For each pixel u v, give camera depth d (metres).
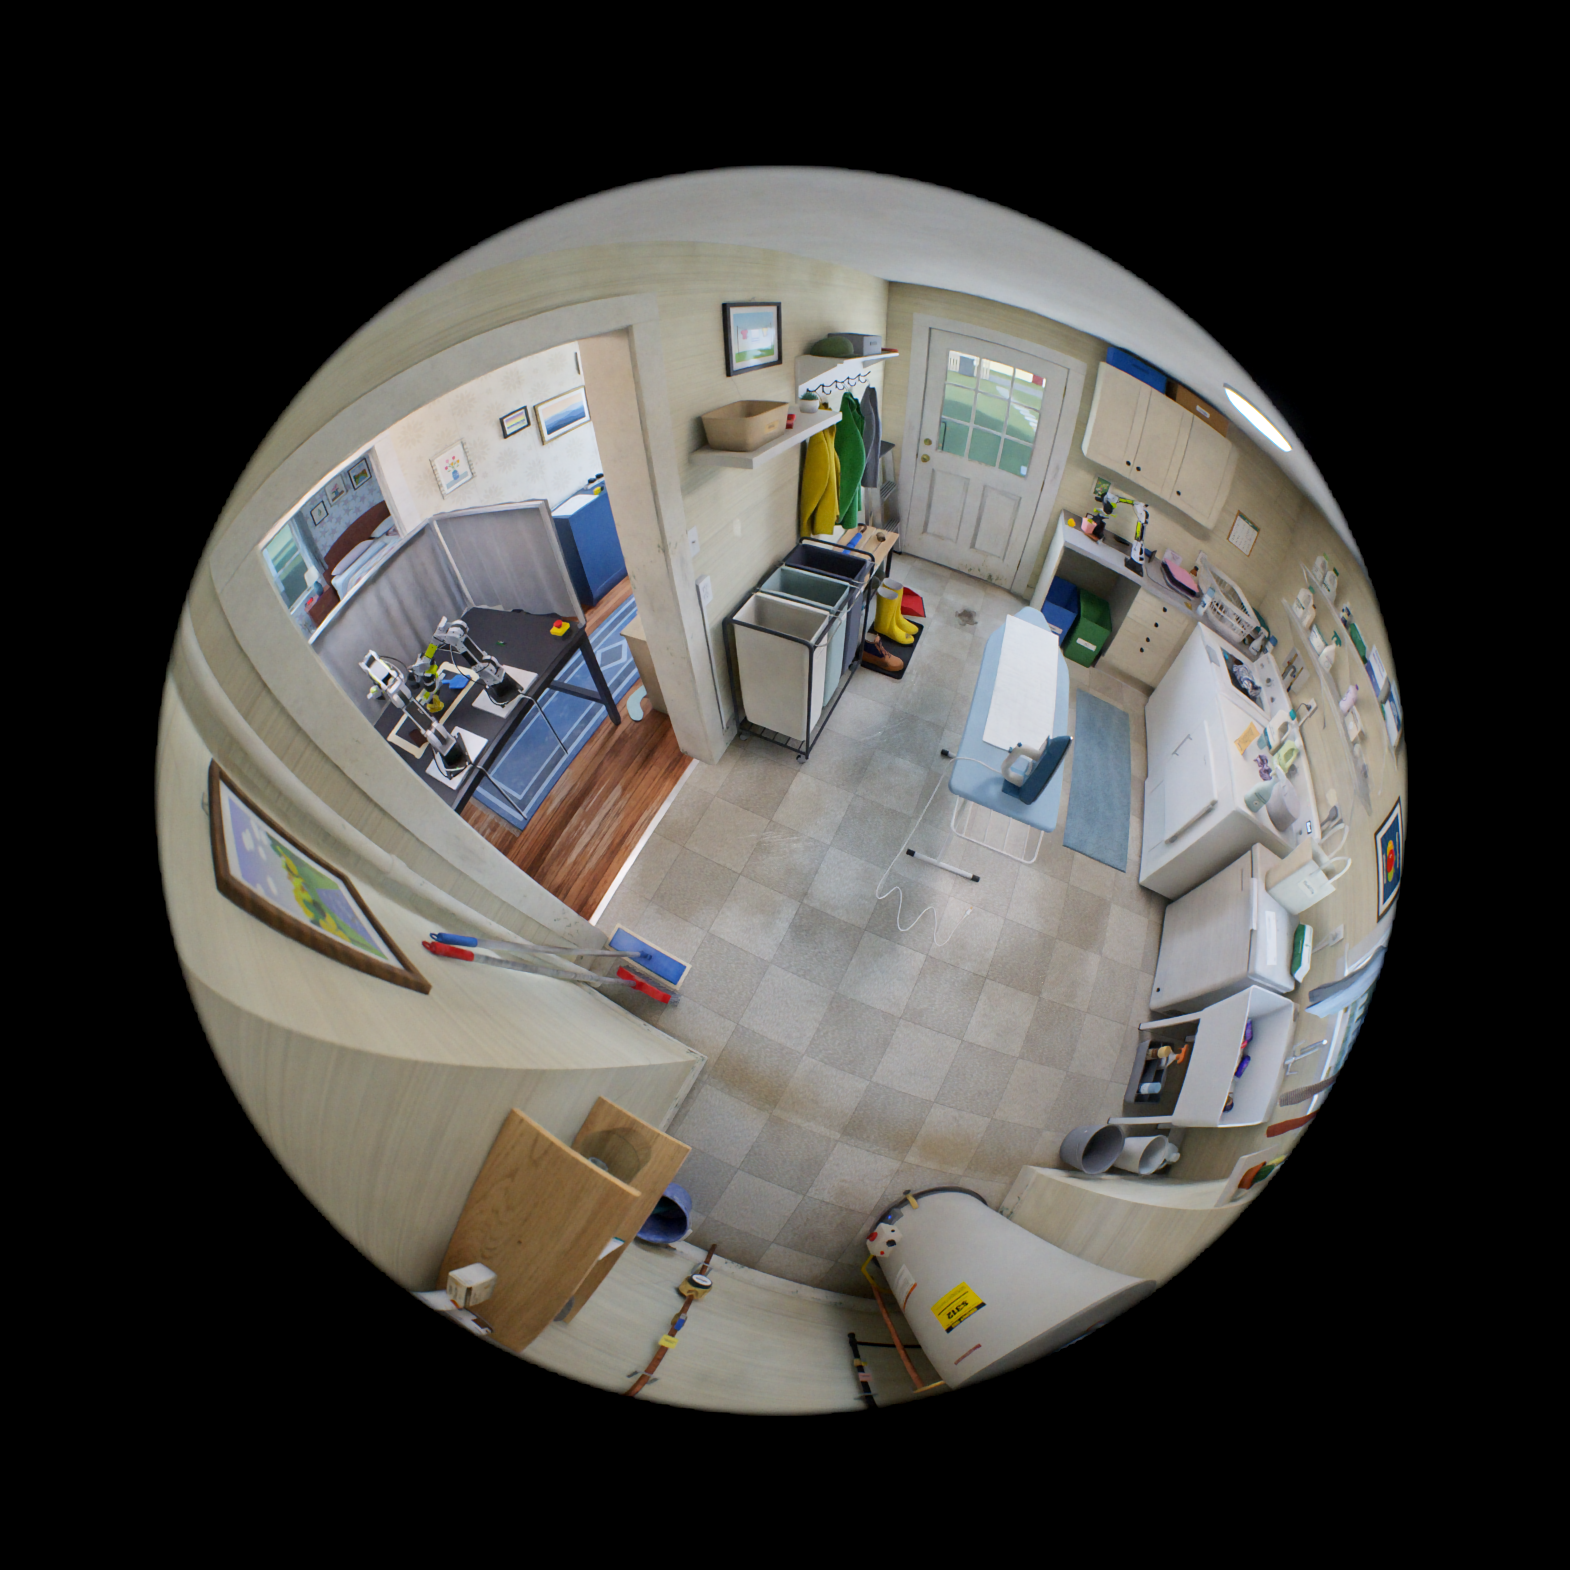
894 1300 1.039
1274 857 1.187
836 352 1.326
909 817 2.307
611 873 2.185
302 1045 0.154
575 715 2.675
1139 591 2.139
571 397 2.151
